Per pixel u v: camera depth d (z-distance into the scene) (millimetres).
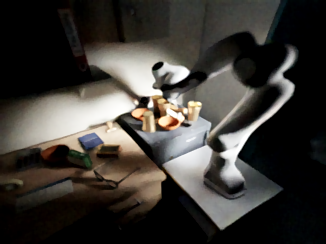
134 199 889
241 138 730
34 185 843
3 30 765
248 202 897
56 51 745
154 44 1105
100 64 1008
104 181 848
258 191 945
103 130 1168
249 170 1053
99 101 1125
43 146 1054
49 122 1045
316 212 1464
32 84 771
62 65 779
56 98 992
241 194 921
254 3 930
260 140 1663
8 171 914
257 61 525
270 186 969
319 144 1766
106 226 891
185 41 1206
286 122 1730
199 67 716
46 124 1043
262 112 631
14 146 1027
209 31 1183
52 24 668
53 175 884
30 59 849
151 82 1244
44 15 662
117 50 1014
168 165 1090
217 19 1111
